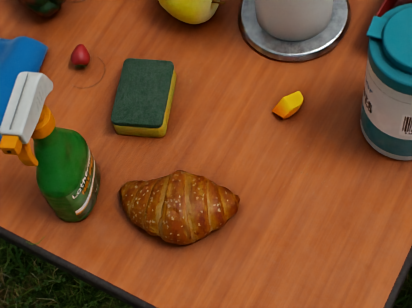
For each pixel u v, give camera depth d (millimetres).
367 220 923
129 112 987
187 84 1035
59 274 1729
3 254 1764
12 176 1000
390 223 919
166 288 911
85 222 960
